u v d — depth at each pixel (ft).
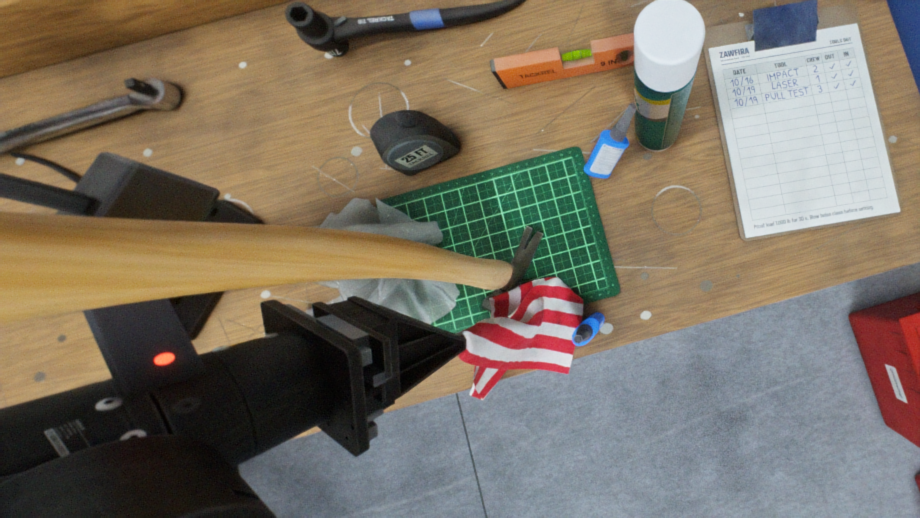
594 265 1.451
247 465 4.346
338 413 0.624
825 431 4.320
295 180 1.498
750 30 1.487
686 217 1.473
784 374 4.372
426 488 4.311
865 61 1.496
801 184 1.461
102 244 0.308
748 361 4.387
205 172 1.503
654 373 4.386
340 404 0.613
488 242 1.462
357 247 0.573
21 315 0.282
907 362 3.538
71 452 0.393
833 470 4.288
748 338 4.407
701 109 1.505
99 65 1.541
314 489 4.320
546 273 1.451
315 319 0.676
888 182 1.458
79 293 0.302
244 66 1.534
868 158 1.466
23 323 1.464
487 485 4.307
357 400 0.596
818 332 4.405
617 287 1.444
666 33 0.887
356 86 1.525
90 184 0.412
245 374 0.530
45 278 0.280
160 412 0.476
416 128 1.275
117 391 0.446
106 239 0.311
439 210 1.473
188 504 0.333
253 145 1.510
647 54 0.886
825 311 4.422
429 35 1.538
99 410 0.424
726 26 1.520
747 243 1.464
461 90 1.520
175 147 1.512
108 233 0.313
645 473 4.303
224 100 1.525
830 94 1.487
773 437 4.320
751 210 1.455
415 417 4.371
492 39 1.535
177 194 0.424
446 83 1.523
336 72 1.530
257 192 1.495
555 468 4.315
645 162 1.491
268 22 1.549
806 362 4.380
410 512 4.292
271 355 0.567
